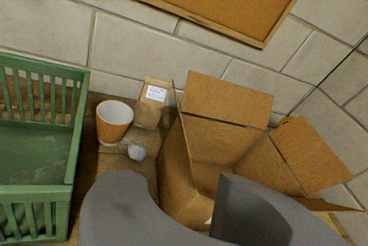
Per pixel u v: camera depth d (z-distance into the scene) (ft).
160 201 1.722
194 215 1.429
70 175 0.909
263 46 2.427
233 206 0.348
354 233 2.483
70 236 1.345
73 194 1.536
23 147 1.612
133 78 2.485
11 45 1.965
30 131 1.731
